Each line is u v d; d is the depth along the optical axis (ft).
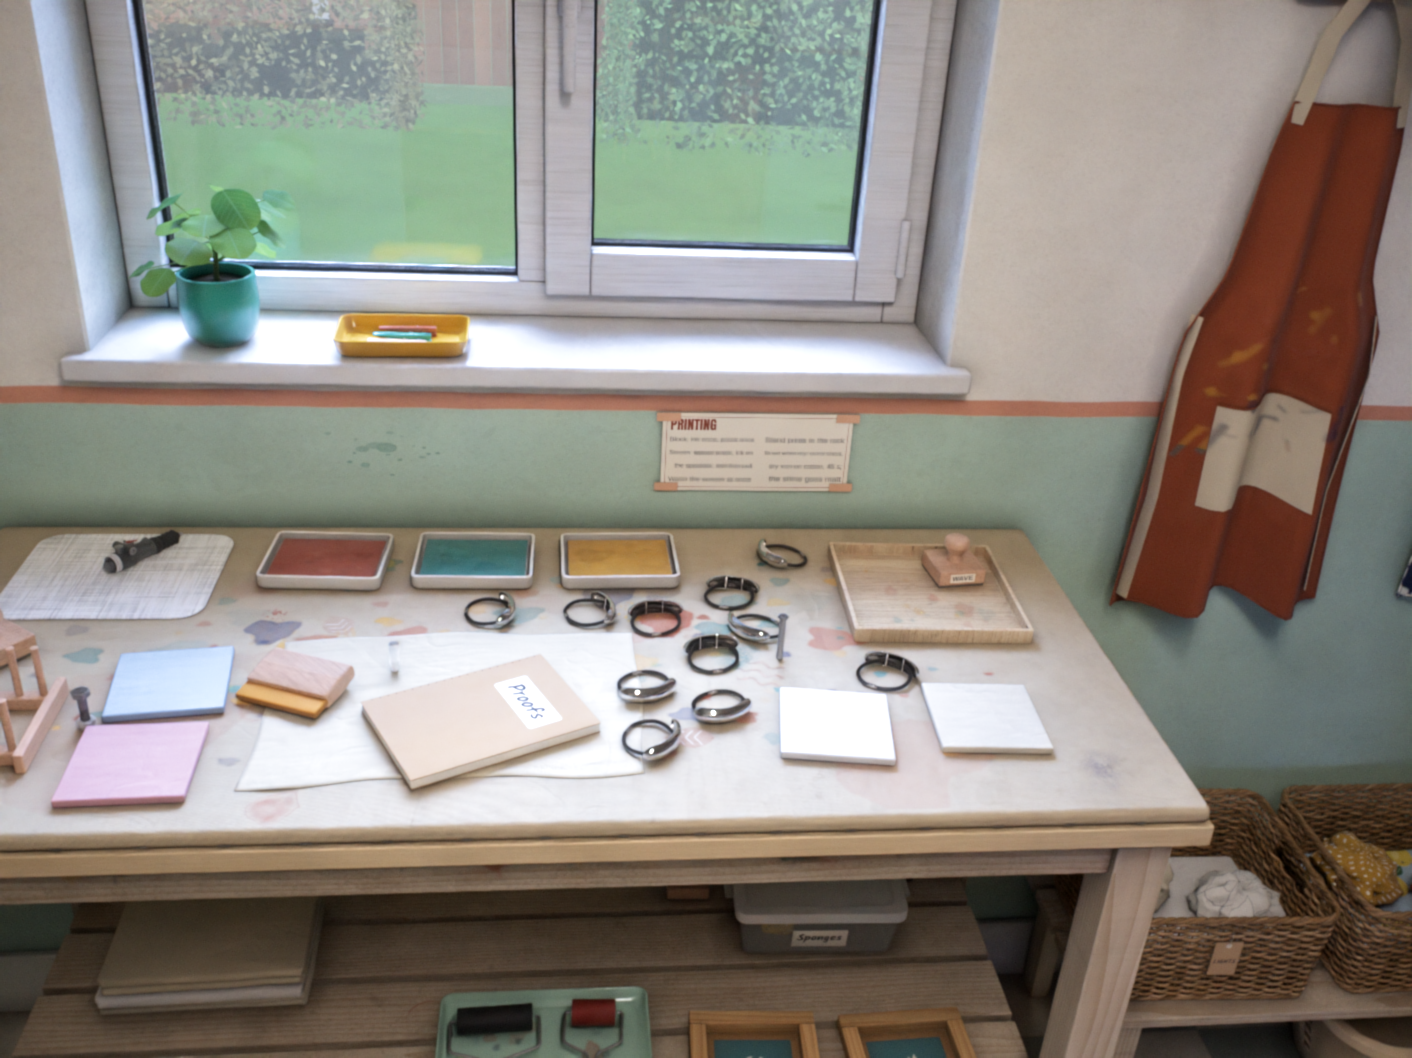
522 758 4.383
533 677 4.734
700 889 6.480
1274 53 5.255
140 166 5.562
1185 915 6.417
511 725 4.469
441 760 4.276
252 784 4.186
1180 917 5.901
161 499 5.663
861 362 5.735
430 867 4.279
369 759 4.333
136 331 5.574
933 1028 5.859
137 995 5.619
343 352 5.409
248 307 5.401
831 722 4.613
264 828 4.014
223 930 5.840
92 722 4.385
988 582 5.625
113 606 5.073
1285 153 5.324
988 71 5.198
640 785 4.295
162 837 3.972
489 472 5.761
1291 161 5.334
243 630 4.989
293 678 4.594
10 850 3.938
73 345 5.312
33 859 3.941
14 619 4.963
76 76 5.178
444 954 6.109
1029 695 4.893
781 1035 5.792
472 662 4.875
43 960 6.727
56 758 4.252
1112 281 5.639
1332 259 5.537
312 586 5.266
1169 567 6.127
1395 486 6.275
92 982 5.847
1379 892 6.467
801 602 5.411
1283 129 5.270
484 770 4.315
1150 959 6.018
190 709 4.476
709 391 5.688
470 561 5.469
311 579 5.251
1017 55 5.156
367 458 5.672
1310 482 5.876
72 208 5.139
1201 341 5.688
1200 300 5.722
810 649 5.093
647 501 5.906
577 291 5.935
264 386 5.474
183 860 4.000
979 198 5.410
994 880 7.209
